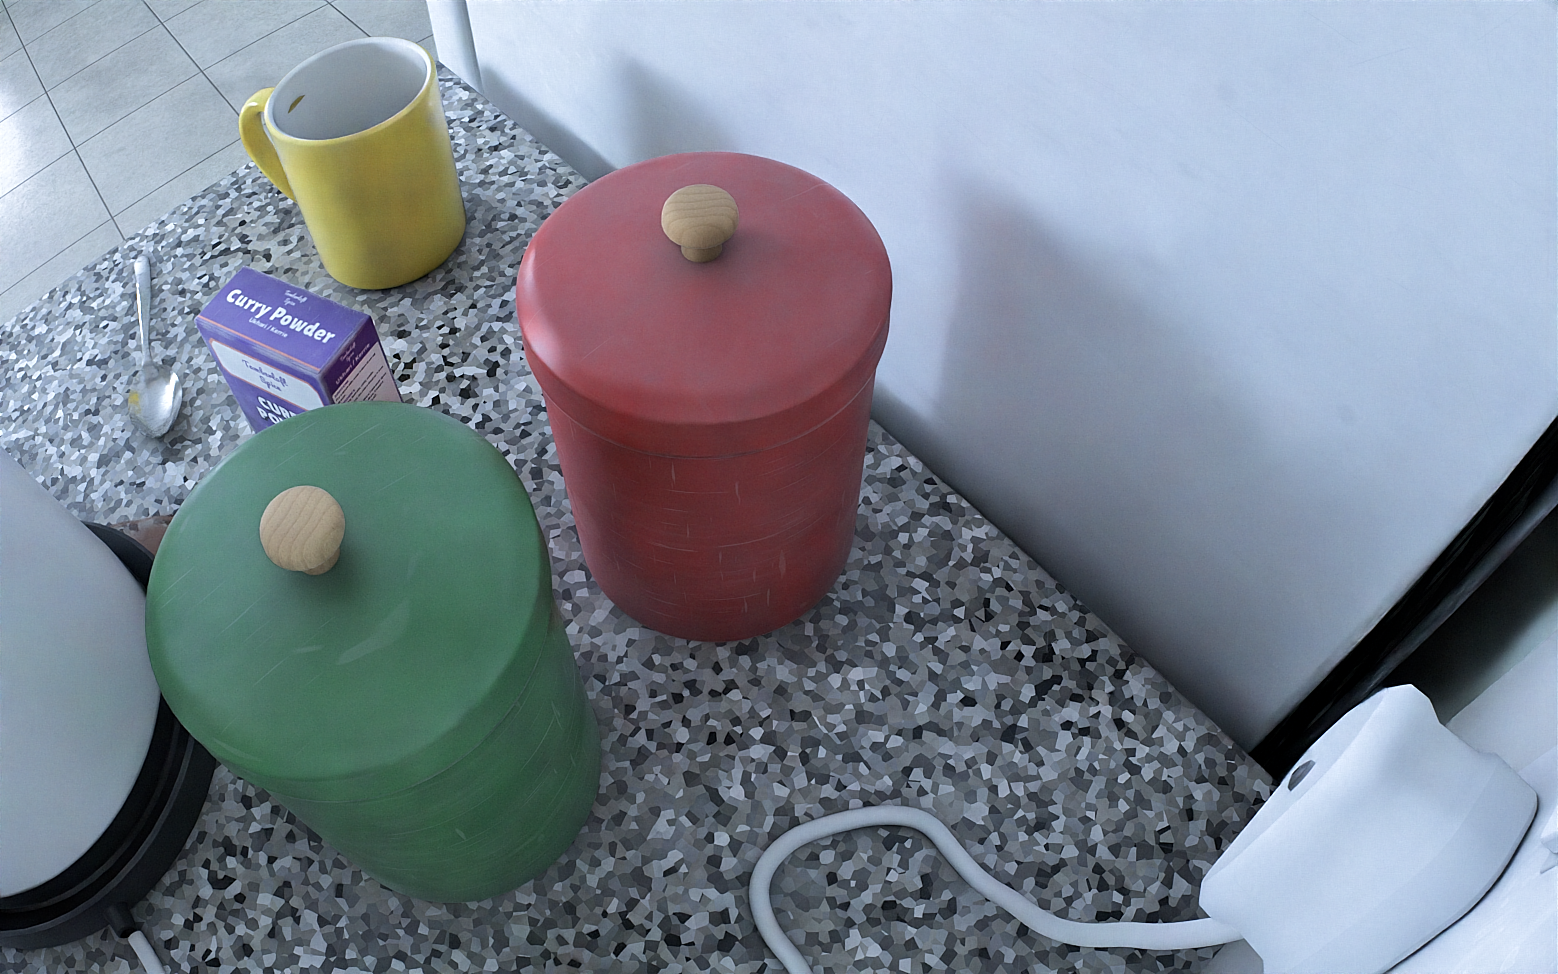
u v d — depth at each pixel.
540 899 0.359
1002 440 0.441
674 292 0.309
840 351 0.305
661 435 0.302
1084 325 0.363
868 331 0.311
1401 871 0.143
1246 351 0.312
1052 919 0.310
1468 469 0.265
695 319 0.305
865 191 0.414
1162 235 0.312
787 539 0.362
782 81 0.411
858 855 0.370
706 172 0.340
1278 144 0.260
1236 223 0.287
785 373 0.299
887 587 0.427
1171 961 0.348
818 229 0.326
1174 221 0.305
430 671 0.250
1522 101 0.196
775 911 0.359
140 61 2.152
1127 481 0.393
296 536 0.244
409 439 0.285
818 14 0.370
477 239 0.526
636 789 0.382
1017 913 0.328
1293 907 0.161
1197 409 0.343
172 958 0.338
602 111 0.537
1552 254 0.210
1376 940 0.148
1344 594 0.332
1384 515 0.301
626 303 0.308
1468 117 0.210
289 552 0.243
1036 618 0.420
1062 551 0.452
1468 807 0.140
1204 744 0.392
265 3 2.251
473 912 0.356
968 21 0.319
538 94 0.582
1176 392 0.346
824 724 0.397
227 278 0.514
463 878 0.331
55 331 0.497
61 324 0.500
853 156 0.406
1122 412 0.374
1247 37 0.247
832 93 0.392
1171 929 0.247
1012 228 0.363
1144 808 0.379
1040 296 0.372
